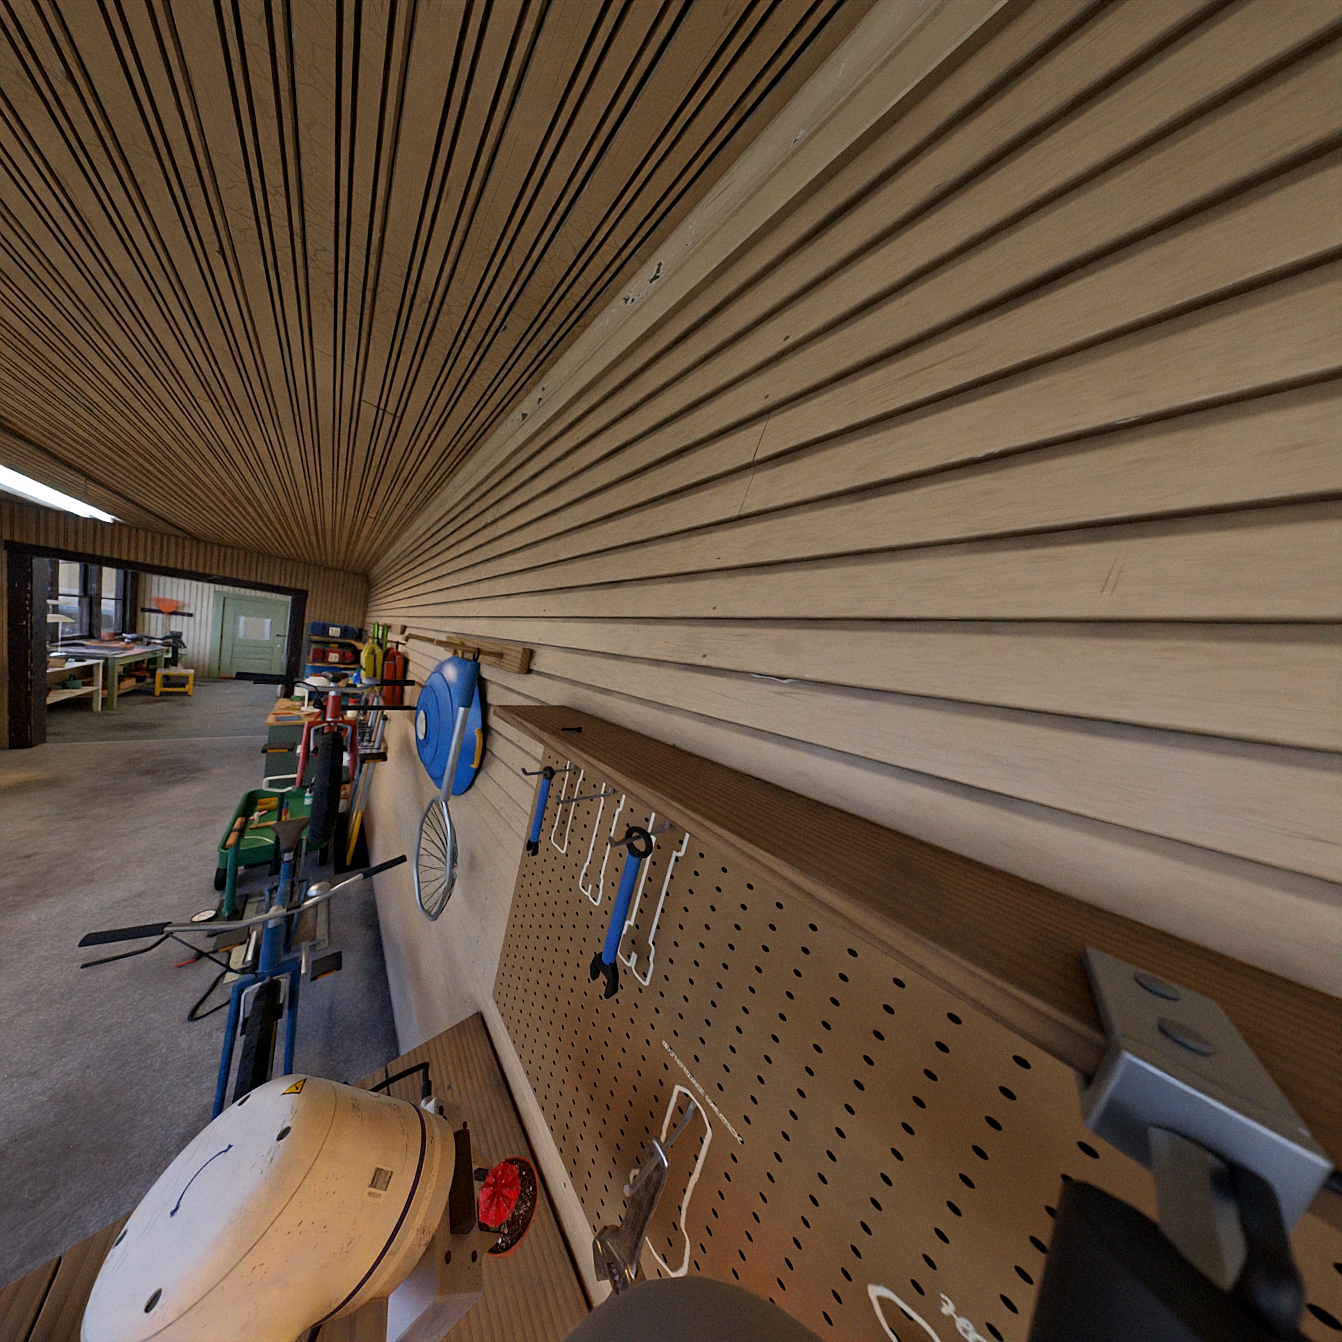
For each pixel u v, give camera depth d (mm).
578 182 394
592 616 537
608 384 564
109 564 2912
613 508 519
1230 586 157
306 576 3706
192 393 904
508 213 432
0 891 1564
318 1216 207
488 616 893
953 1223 184
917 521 245
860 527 272
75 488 1986
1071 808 184
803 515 310
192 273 569
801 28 283
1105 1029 103
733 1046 282
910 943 136
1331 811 139
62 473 1741
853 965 226
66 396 1002
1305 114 154
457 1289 255
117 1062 1054
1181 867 162
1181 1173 80
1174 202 176
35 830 1968
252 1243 185
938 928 141
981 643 219
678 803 231
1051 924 154
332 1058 1133
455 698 848
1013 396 217
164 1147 905
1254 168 161
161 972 1321
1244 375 159
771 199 349
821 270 312
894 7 263
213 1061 1086
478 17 298
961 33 243
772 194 349
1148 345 182
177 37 332
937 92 262
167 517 2417
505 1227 347
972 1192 180
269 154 406
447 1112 345
